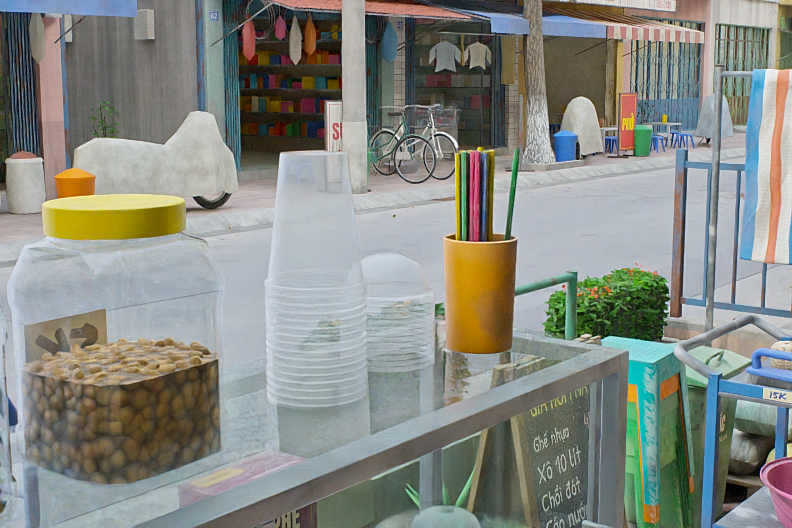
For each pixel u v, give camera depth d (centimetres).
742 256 479.8
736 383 250.4
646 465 350.1
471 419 101.4
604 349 125.2
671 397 362.7
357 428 131.4
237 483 106.1
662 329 501.1
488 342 120.2
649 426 349.0
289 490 83.4
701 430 388.0
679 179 509.7
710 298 491.4
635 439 353.5
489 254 118.3
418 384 363.0
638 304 479.1
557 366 117.9
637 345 369.5
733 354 412.1
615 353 123.6
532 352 130.5
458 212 120.3
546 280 416.7
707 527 258.7
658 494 350.8
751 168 472.8
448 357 373.4
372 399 342.5
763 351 256.9
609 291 462.4
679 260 514.7
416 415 363.8
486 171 118.6
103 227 80.0
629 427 354.5
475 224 119.0
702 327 507.9
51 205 82.3
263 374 116.3
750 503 278.0
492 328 120.0
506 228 122.6
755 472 435.8
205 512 78.6
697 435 387.9
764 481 262.3
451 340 121.9
